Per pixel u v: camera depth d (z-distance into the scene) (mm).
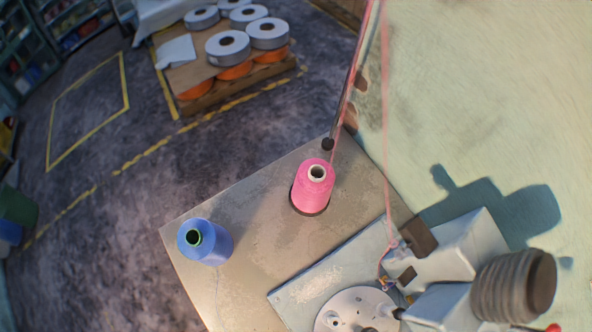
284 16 2460
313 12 2530
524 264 156
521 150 264
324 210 652
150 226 1385
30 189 1407
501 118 282
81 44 2525
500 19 193
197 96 1658
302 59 2086
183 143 1663
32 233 1219
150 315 1127
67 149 1625
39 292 993
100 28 2441
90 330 984
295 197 603
